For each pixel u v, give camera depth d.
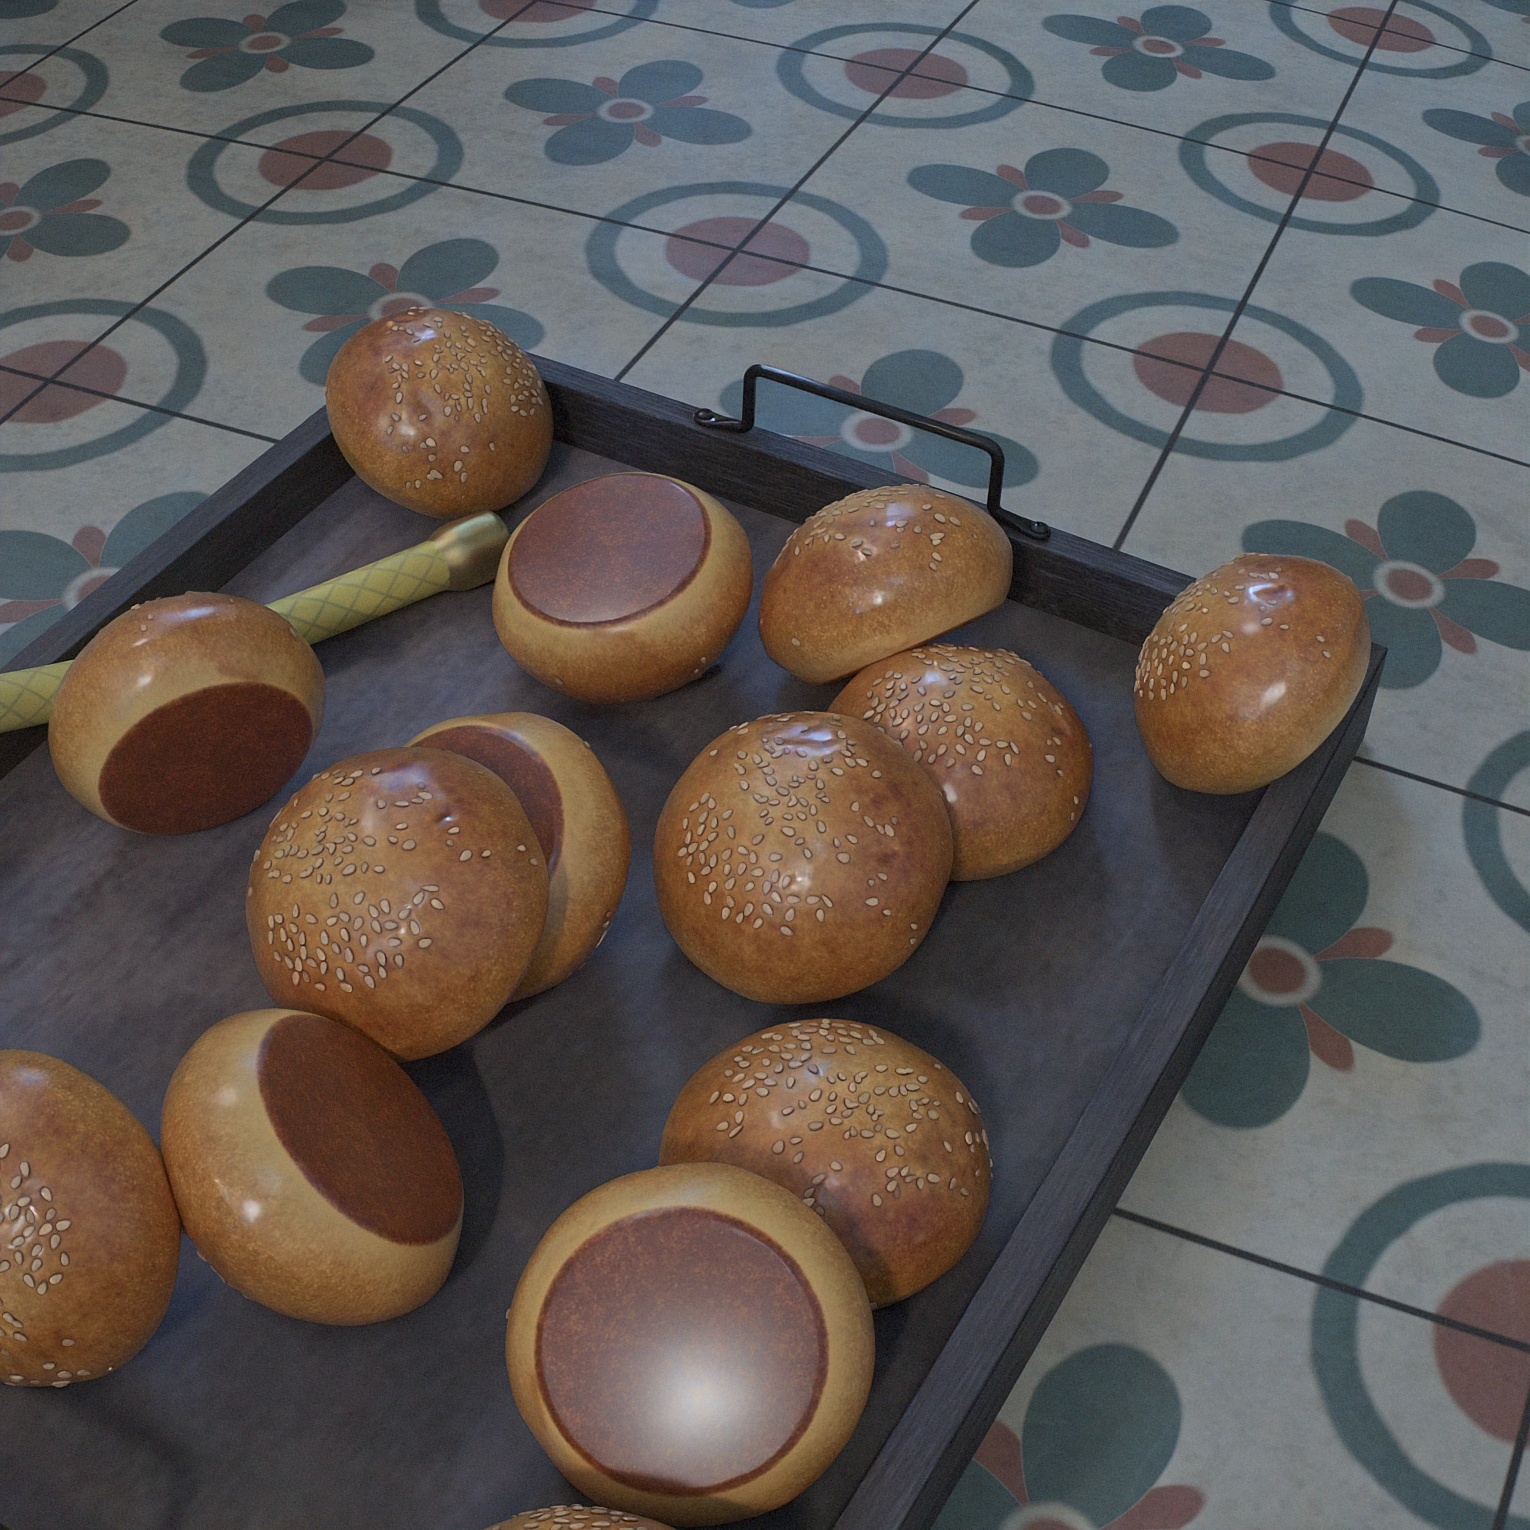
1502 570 0.772
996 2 1.117
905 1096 0.520
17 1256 0.465
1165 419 0.832
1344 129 1.027
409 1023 0.531
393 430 0.713
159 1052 0.580
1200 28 1.107
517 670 0.695
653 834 0.645
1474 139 1.031
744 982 0.583
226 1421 0.500
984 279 0.902
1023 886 0.633
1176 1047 0.559
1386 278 0.921
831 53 1.061
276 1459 0.494
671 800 0.597
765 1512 0.472
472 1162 0.558
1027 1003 0.601
